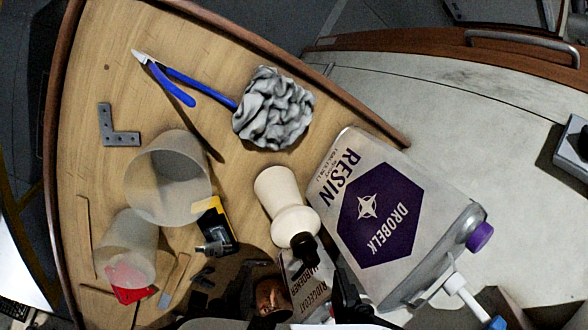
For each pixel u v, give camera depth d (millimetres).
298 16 1023
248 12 947
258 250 441
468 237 174
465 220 173
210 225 349
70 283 337
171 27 215
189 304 319
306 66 276
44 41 634
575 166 129
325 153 372
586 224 114
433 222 184
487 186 258
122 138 254
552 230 156
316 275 345
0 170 187
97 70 206
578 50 140
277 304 428
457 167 311
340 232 292
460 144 315
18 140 774
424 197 201
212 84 266
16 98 677
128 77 225
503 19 846
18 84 653
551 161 175
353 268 255
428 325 263
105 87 220
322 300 311
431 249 177
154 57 226
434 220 184
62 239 288
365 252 244
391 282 200
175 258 387
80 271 332
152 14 200
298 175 378
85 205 276
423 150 381
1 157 187
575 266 114
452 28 399
